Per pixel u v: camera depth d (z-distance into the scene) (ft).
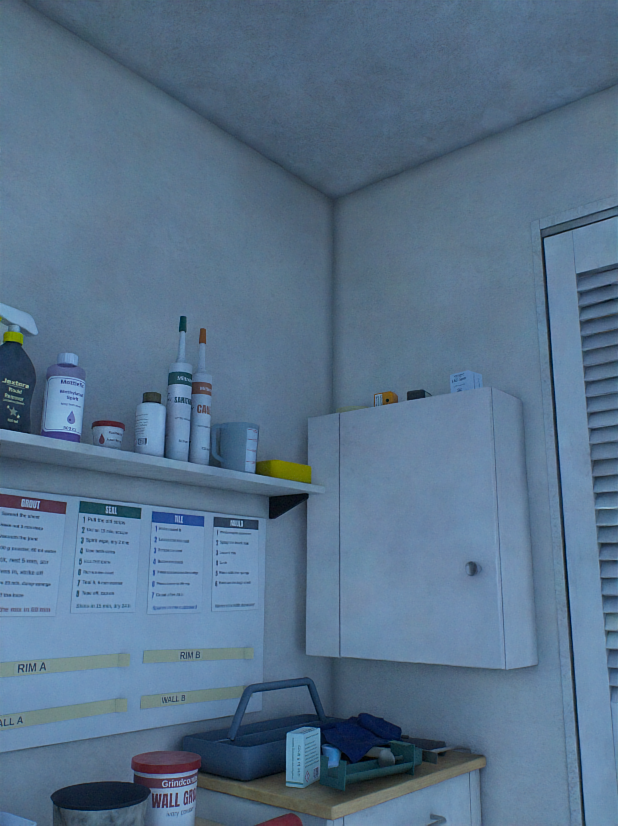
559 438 5.566
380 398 6.224
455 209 6.558
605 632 5.117
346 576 5.886
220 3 5.038
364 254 7.140
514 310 6.003
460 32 5.278
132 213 5.503
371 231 7.137
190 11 5.110
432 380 6.380
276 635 6.019
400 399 6.557
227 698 5.472
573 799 5.024
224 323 6.081
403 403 5.844
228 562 5.674
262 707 5.786
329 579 5.992
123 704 4.759
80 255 5.096
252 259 6.463
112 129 5.473
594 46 5.401
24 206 4.818
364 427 6.046
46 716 4.388
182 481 5.376
